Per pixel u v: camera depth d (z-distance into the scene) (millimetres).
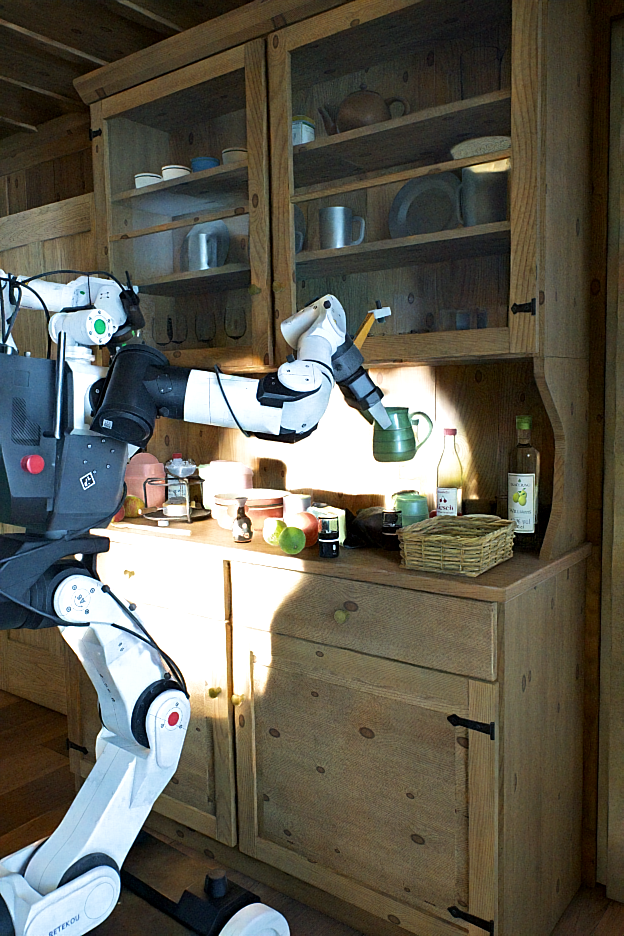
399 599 1557
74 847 1483
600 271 1745
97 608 1429
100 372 1370
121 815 1537
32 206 3053
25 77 2473
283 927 1572
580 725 1840
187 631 1956
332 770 1708
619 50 1705
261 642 1802
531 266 1523
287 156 1863
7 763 2593
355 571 1603
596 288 1754
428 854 1573
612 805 1824
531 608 1551
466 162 1589
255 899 1596
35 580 1353
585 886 1895
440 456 2018
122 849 1543
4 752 2672
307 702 1735
